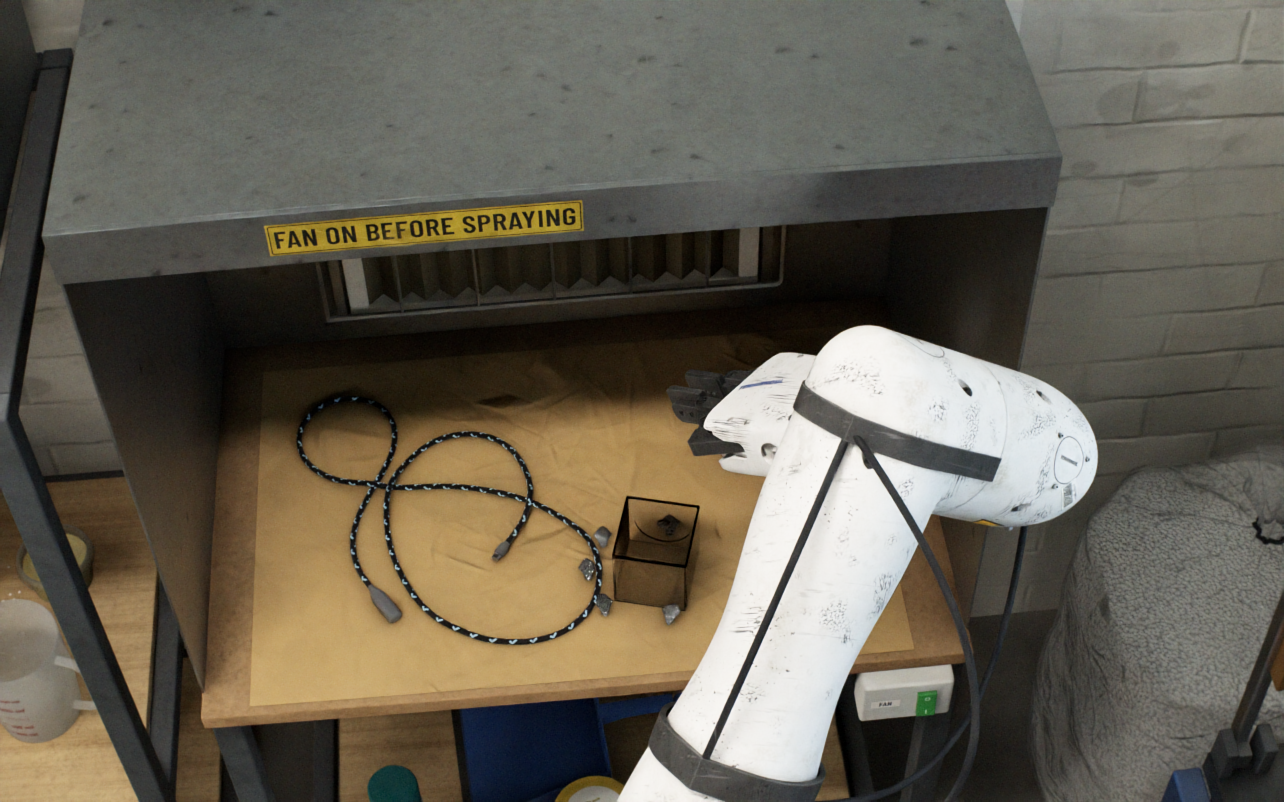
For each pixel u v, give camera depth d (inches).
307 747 113.12
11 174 71.74
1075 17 83.47
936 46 60.68
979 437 46.32
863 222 84.89
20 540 93.82
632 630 76.72
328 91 59.55
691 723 47.13
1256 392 104.75
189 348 78.05
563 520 80.09
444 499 81.15
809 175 56.86
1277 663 70.36
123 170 57.33
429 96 59.30
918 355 45.49
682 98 59.07
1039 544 113.59
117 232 55.76
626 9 62.04
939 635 76.40
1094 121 88.30
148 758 81.43
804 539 44.91
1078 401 103.78
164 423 71.62
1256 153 90.78
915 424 45.01
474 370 85.89
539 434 83.42
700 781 46.21
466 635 76.48
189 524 74.97
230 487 81.70
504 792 103.11
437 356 86.50
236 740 77.04
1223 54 85.81
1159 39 84.83
